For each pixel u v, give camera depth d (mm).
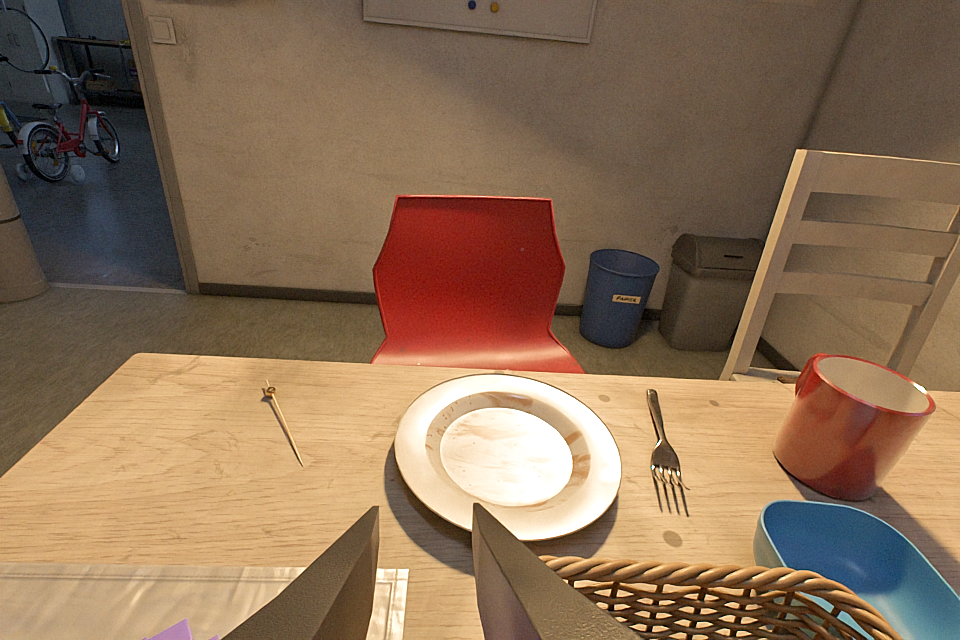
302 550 315
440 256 1005
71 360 1656
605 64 1774
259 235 2041
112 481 350
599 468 381
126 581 287
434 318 1047
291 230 2035
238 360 495
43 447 372
